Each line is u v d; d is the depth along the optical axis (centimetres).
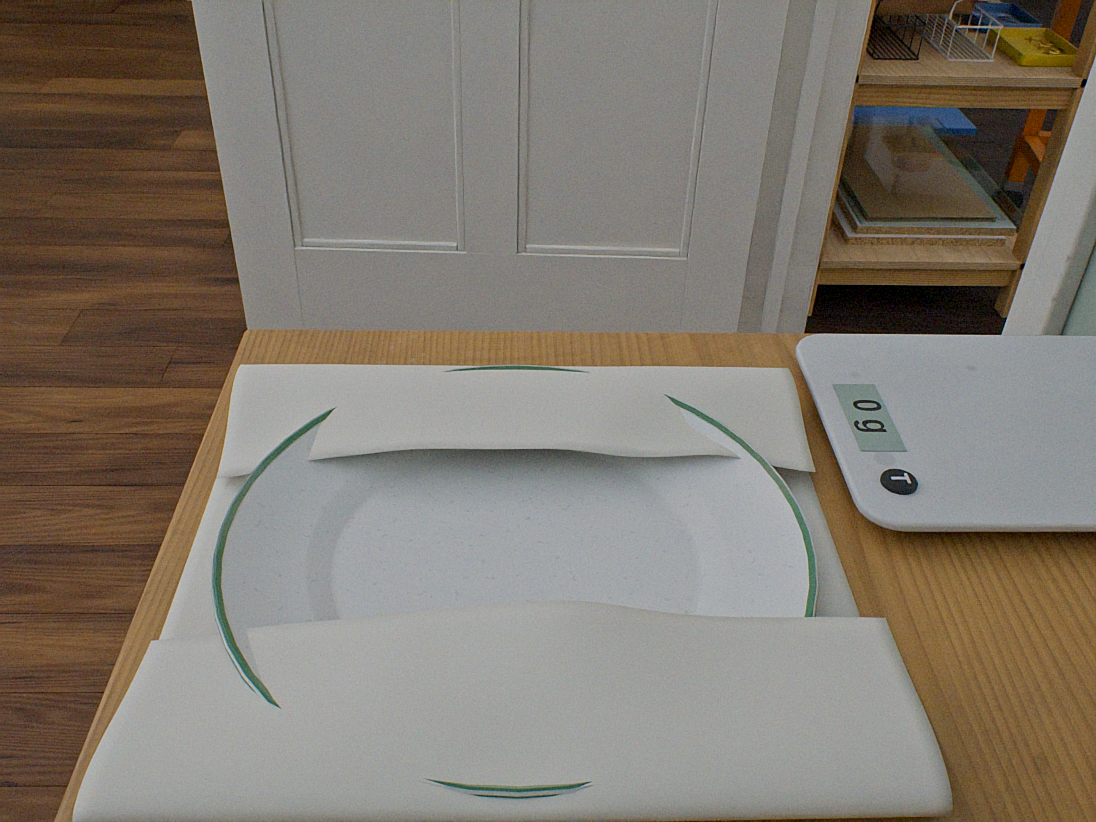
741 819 36.8
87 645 139.4
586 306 187.3
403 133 169.6
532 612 41.4
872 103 188.2
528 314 188.4
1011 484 51.6
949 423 55.6
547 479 53.0
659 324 189.4
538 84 164.6
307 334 64.4
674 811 36.5
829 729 38.4
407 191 175.7
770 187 178.3
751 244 184.7
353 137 170.1
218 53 160.9
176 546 49.1
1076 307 78.6
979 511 49.9
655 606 46.1
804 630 42.5
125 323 204.4
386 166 173.0
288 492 49.9
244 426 54.6
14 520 158.5
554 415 54.1
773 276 187.3
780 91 168.4
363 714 38.4
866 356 60.7
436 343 63.9
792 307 192.7
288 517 48.7
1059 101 188.9
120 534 156.6
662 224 178.9
